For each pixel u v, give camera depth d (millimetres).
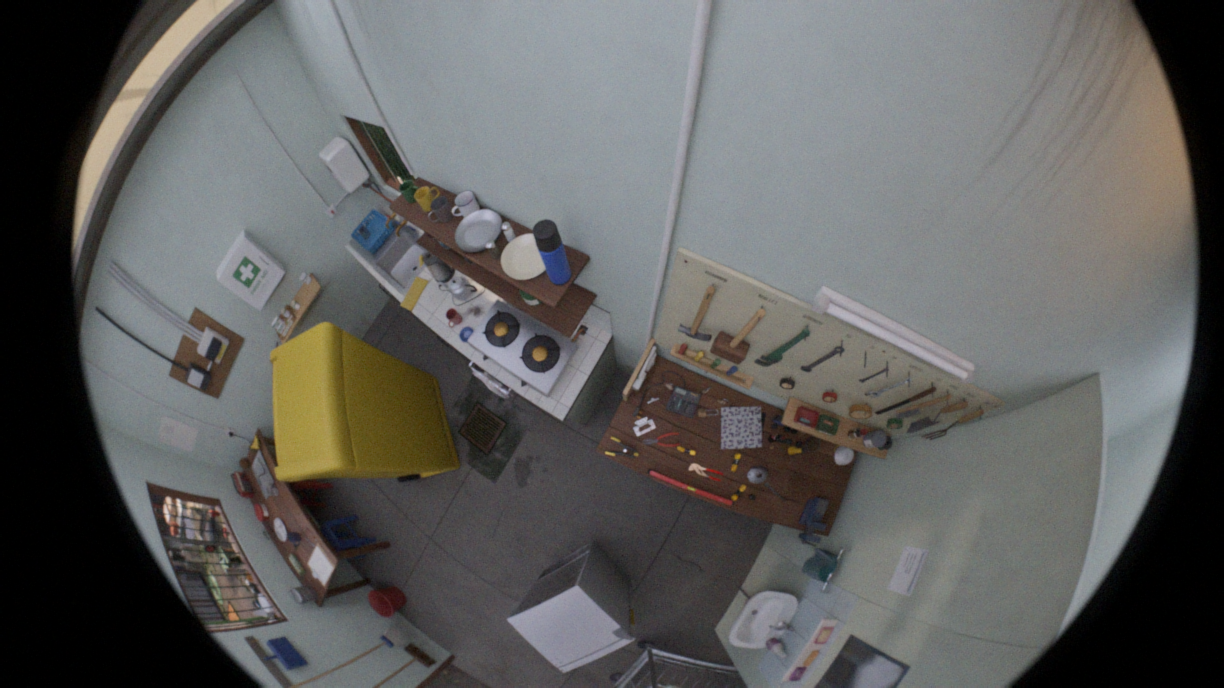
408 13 518
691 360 1294
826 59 320
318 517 1348
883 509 933
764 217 607
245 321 1129
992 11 120
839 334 741
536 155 793
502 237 1136
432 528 1618
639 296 1180
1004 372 471
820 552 1059
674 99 494
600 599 1017
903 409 815
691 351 1315
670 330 1251
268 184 1138
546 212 1011
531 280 1045
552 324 1278
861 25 256
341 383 1129
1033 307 317
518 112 686
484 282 1369
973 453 620
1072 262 199
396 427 1439
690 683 948
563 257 931
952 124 268
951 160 304
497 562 1552
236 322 1044
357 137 1457
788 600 936
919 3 186
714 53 396
